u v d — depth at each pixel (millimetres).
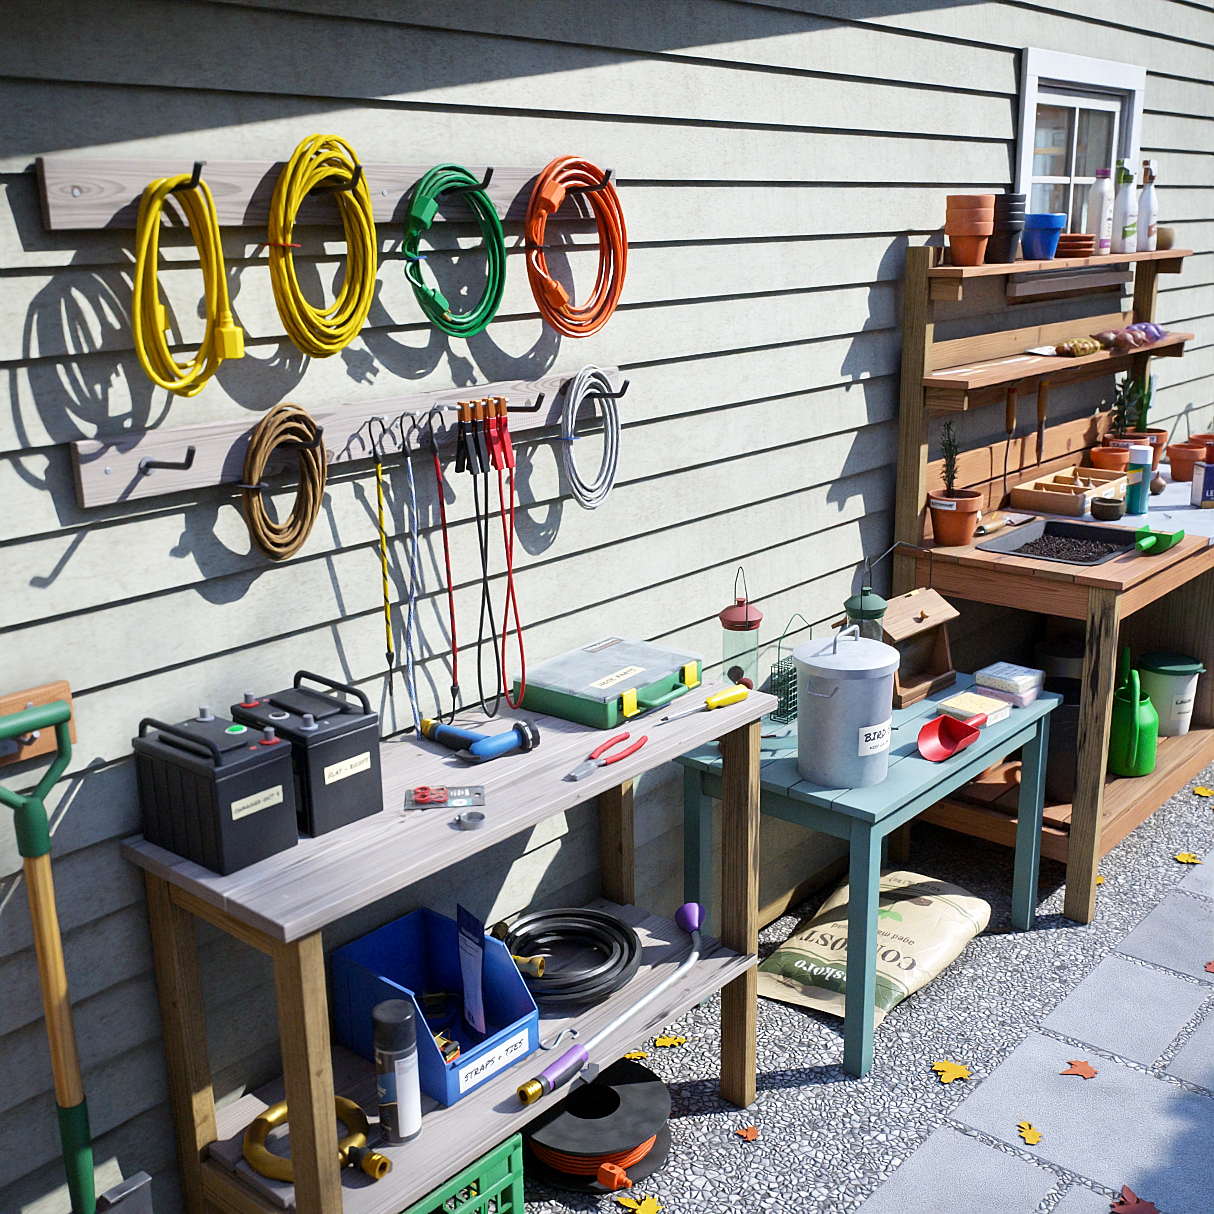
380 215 2144
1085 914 3418
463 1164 2097
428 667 2426
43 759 1896
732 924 2653
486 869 2613
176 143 1895
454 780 2191
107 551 1921
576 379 2506
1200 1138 2633
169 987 2057
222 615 2079
